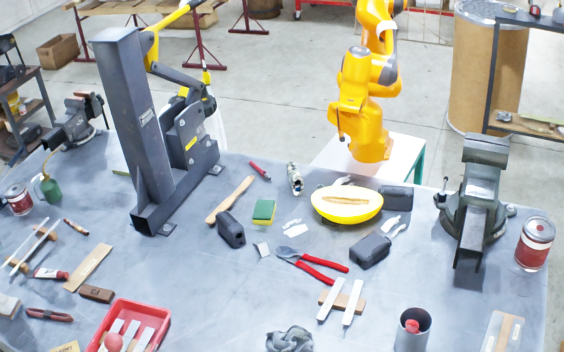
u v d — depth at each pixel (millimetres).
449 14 4803
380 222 1531
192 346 1217
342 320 1218
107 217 1673
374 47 1738
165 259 1484
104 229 1621
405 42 4846
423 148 2040
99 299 1348
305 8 5994
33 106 3470
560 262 2330
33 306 1349
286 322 1259
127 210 1695
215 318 1288
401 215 1547
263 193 1703
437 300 1259
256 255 1468
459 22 3001
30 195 1828
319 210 1503
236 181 1773
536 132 2786
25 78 3287
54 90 4801
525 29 2805
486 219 1268
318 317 1234
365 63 1378
